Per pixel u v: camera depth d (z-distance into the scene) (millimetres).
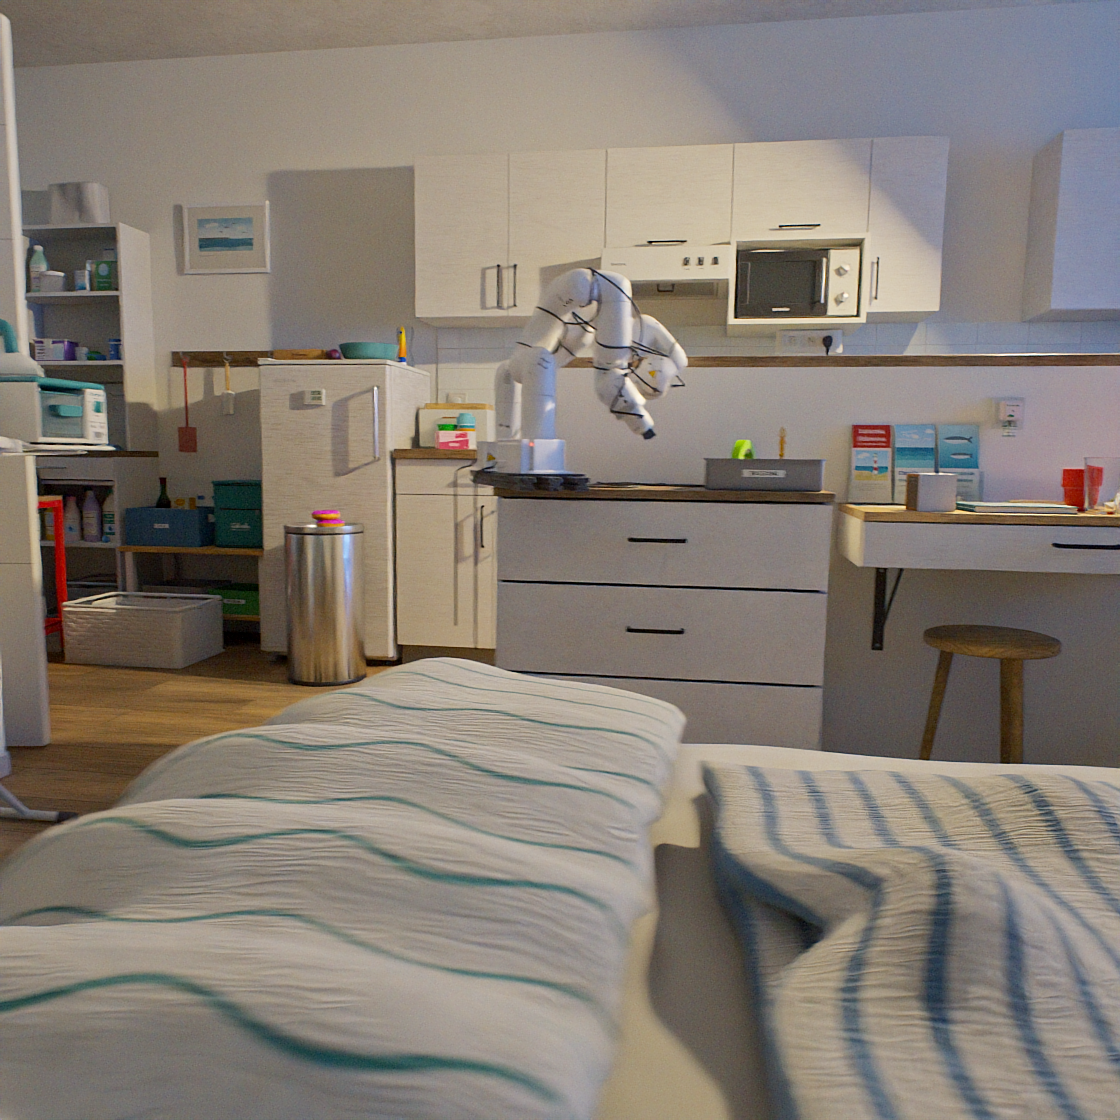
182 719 3054
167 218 4371
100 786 2434
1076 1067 460
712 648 2192
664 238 3703
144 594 4140
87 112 4371
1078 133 3424
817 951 569
